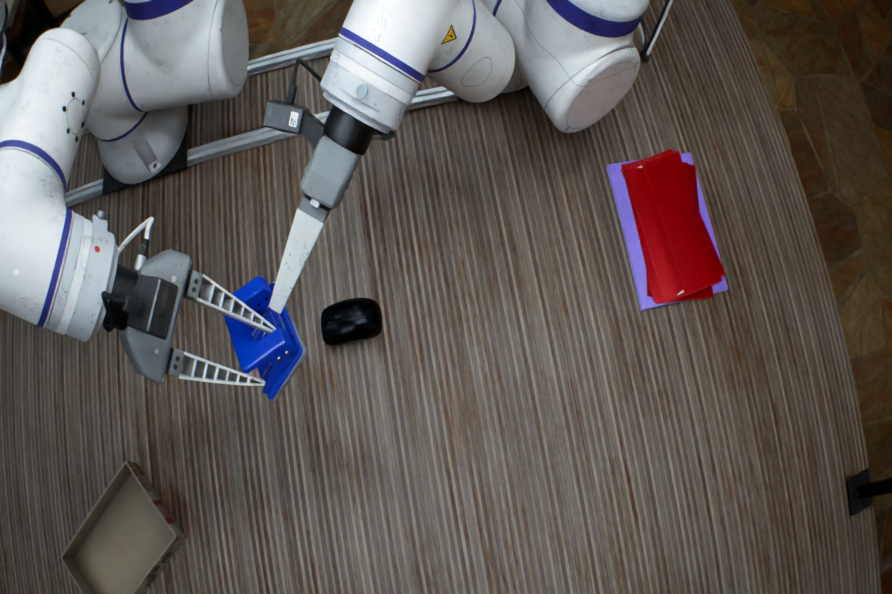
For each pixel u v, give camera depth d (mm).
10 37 1665
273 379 667
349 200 1046
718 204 1048
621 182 1046
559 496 920
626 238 1019
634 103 1100
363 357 976
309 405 956
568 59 788
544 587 884
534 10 784
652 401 957
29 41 2191
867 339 1825
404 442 942
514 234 1030
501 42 716
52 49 477
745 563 884
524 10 816
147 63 806
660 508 913
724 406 954
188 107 1101
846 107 2078
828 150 2019
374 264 1016
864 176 1996
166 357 555
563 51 784
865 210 1957
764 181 1062
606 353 978
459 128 1082
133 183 1026
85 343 978
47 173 457
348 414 952
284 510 912
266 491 920
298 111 612
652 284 995
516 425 949
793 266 1018
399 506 916
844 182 1985
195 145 1078
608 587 882
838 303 1862
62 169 481
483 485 925
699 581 880
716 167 1067
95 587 861
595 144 1076
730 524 903
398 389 963
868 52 2174
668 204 1024
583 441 942
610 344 982
